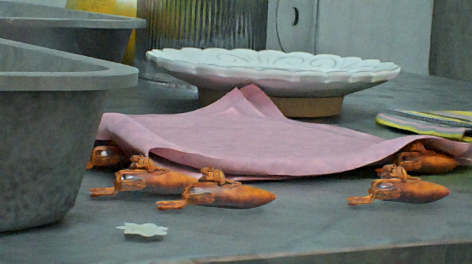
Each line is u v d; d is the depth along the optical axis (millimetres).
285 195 463
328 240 393
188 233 392
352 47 1128
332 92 678
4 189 369
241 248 375
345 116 711
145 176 440
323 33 1111
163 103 725
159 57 686
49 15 869
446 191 458
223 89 680
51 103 367
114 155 487
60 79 359
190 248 372
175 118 634
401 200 451
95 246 368
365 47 1135
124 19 788
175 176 444
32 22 722
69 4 881
